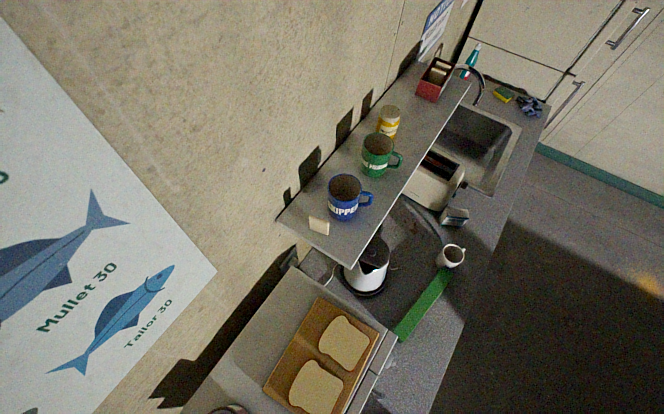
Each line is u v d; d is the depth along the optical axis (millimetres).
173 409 822
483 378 1834
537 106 1676
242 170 534
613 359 1921
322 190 810
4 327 307
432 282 1132
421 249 1249
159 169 378
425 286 1172
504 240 2308
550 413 1759
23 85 227
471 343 1930
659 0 1730
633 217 2465
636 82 2042
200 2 315
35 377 371
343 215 737
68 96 255
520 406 1770
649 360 1927
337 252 724
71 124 267
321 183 821
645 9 1316
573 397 1805
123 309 446
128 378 555
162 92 330
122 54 277
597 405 1790
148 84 312
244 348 792
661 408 1797
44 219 288
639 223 2439
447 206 1360
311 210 778
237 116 453
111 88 283
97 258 362
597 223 2421
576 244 2318
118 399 562
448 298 1153
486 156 1743
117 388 541
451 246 1174
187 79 348
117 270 398
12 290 295
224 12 346
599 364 1902
